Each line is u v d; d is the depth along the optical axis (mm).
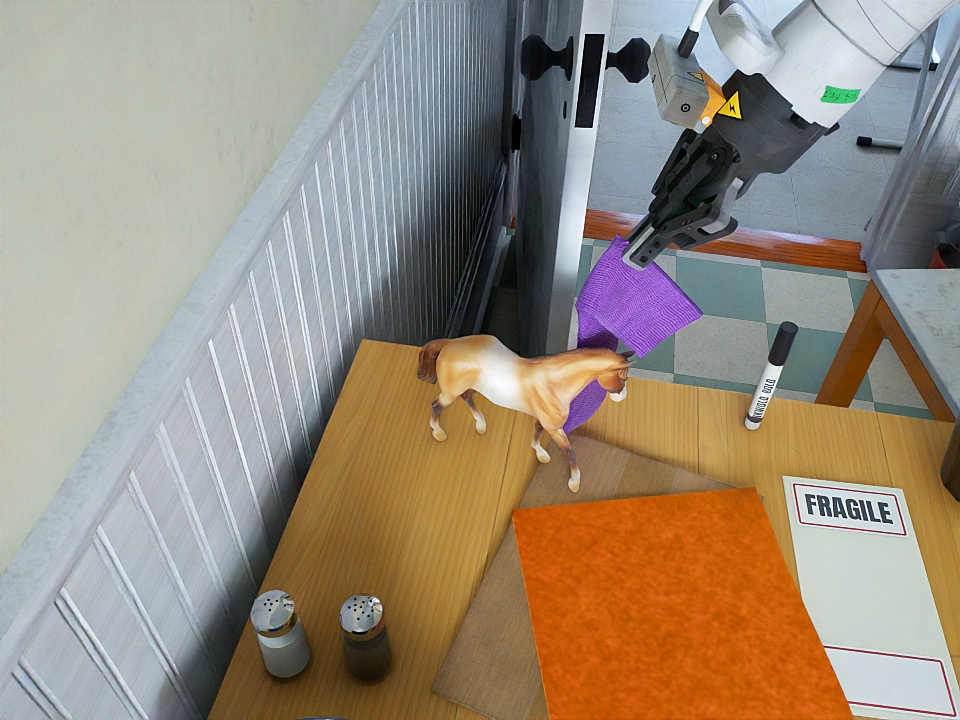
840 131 2793
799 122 555
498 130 2065
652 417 869
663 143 2707
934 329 1110
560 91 1245
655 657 676
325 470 809
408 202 1189
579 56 983
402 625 697
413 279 1300
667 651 680
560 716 641
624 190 2508
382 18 901
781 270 2255
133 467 516
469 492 795
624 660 674
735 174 577
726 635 691
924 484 816
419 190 1250
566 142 1081
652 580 726
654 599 713
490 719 644
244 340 670
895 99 2963
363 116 909
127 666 553
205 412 615
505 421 859
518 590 718
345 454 823
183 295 567
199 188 568
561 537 754
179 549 605
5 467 410
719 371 1976
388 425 851
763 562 744
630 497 790
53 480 450
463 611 708
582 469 812
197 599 650
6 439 407
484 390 752
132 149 480
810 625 704
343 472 808
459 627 697
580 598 712
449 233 1568
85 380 467
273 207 652
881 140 2710
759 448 843
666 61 564
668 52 570
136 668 566
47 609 447
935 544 768
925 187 2044
